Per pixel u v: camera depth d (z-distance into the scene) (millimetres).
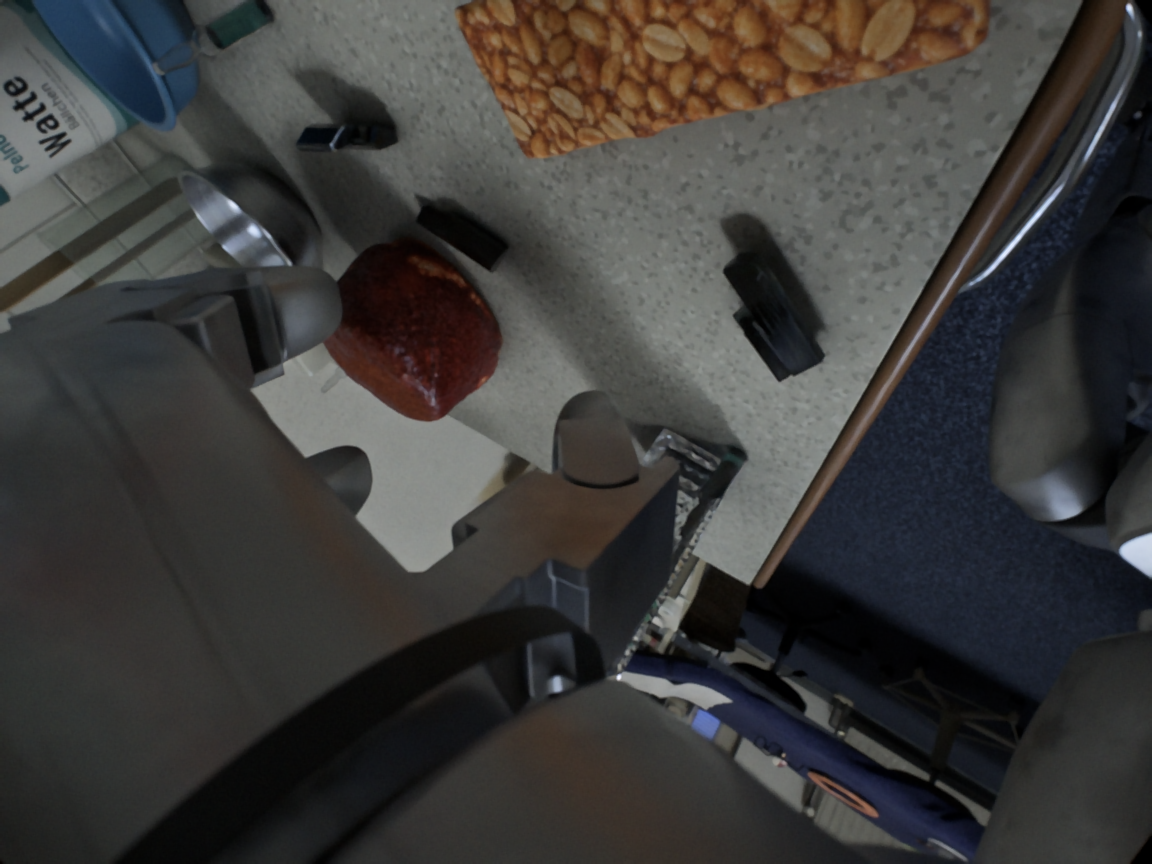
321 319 145
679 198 165
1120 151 627
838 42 100
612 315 228
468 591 69
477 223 234
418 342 254
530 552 76
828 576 2214
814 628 2704
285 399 703
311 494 53
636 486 92
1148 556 322
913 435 1385
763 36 106
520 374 322
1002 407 463
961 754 2833
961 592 1766
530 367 308
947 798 1986
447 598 68
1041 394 426
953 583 1755
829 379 185
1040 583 1516
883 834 2825
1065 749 261
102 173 434
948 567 1707
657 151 157
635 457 101
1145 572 332
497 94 156
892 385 172
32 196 411
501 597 70
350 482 166
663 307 206
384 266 259
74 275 456
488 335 280
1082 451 388
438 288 258
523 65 143
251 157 311
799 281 162
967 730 2558
